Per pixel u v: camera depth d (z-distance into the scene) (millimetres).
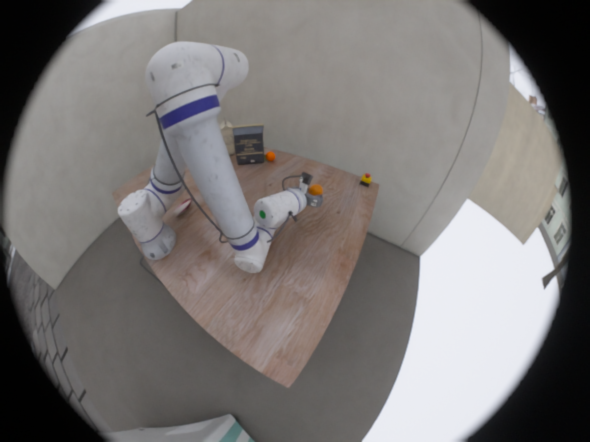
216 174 333
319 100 1163
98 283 1040
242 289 590
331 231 804
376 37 586
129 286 1132
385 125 1023
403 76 700
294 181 1092
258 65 1148
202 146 285
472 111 511
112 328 787
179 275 602
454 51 305
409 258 1504
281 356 428
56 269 724
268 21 775
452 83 496
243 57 305
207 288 579
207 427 339
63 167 701
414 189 1182
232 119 1725
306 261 687
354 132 1198
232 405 629
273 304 557
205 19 837
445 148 828
